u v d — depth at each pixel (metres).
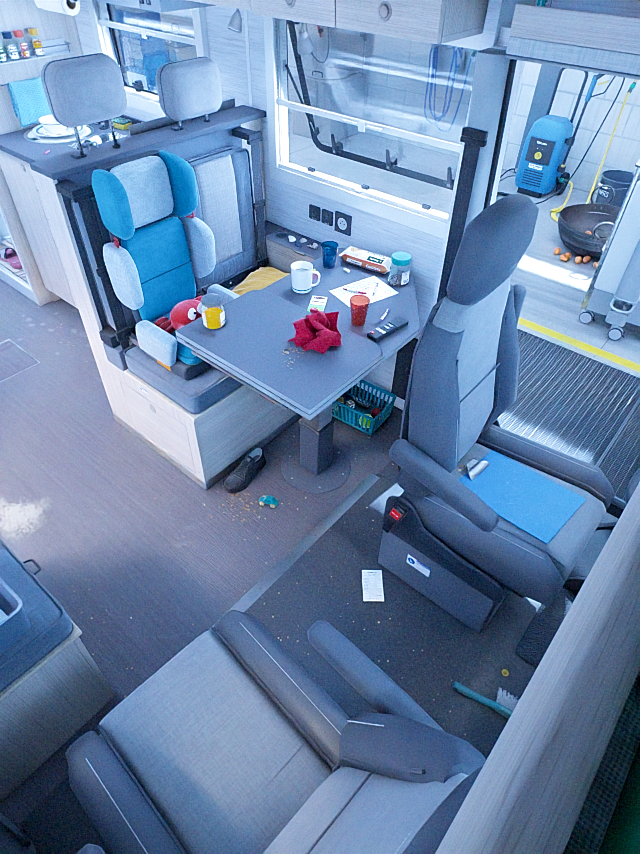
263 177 2.402
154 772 1.105
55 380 2.742
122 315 2.016
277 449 2.423
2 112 2.626
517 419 2.597
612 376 2.838
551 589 1.431
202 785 1.098
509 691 1.693
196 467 2.191
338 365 1.650
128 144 1.885
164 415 2.123
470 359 1.413
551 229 4.094
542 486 1.654
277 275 2.319
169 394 2.003
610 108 3.884
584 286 3.494
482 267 1.189
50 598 1.364
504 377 1.620
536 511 1.581
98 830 1.044
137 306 1.869
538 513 1.575
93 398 2.648
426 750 0.757
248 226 2.344
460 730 1.611
